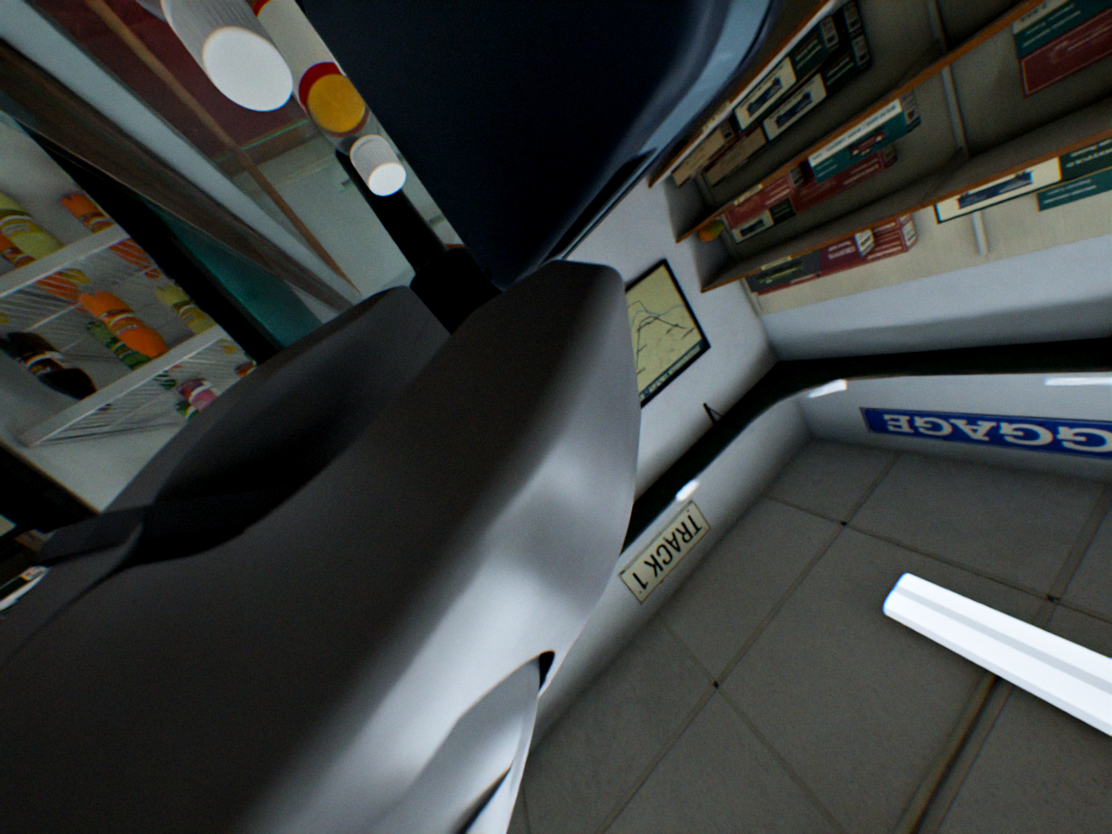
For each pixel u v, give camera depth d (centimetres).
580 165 5.1
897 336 144.7
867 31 98.9
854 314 152.9
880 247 121.9
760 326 197.0
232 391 6.2
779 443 211.4
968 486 145.9
